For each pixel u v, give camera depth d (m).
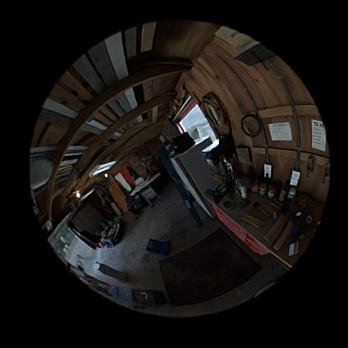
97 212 3.979
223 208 0.825
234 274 0.376
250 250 0.601
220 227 1.358
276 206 0.395
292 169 0.309
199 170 1.253
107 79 0.282
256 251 0.432
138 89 0.923
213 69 0.397
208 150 0.849
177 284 0.516
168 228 2.026
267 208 0.475
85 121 0.403
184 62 0.473
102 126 0.898
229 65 0.258
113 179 4.398
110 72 0.230
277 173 0.508
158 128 3.350
